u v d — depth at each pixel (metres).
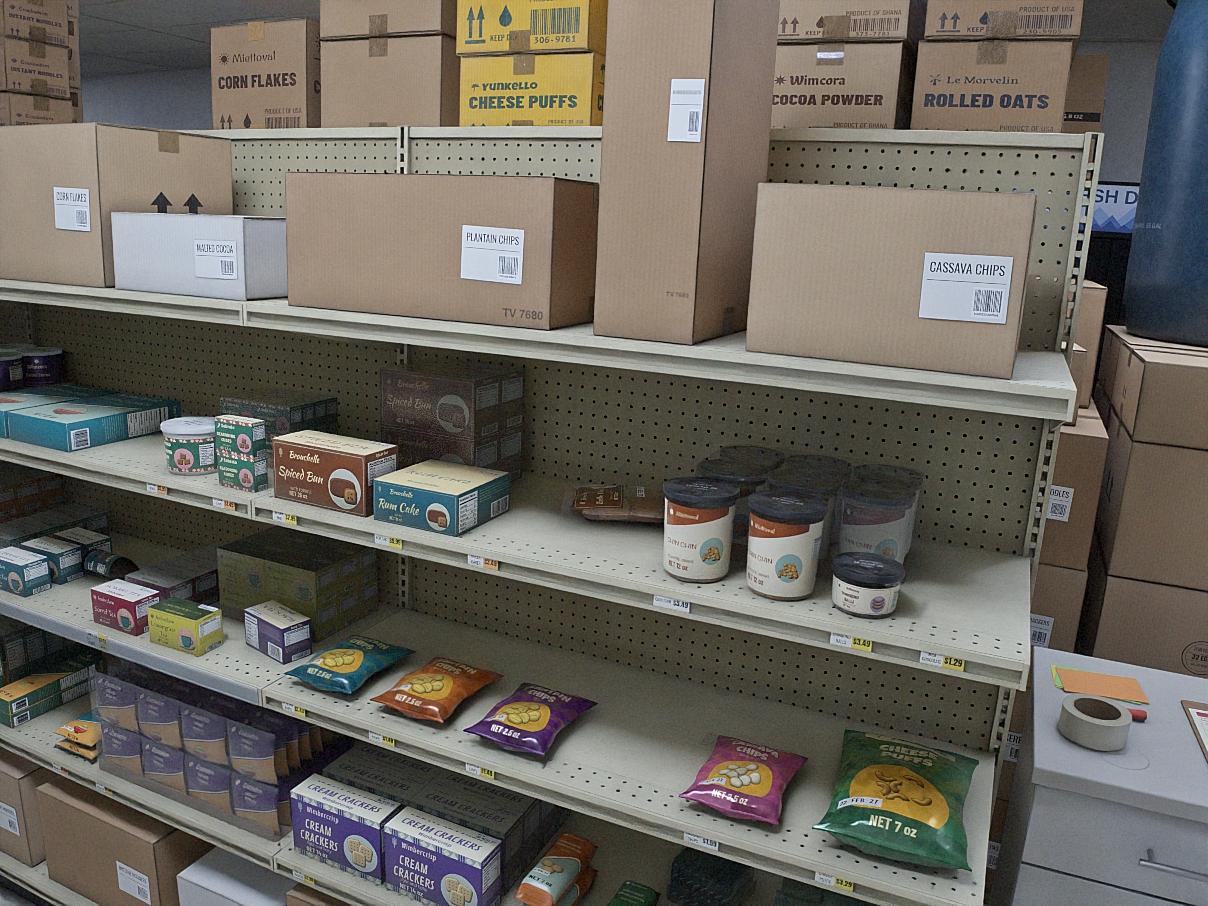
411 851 1.589
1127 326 2.383
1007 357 1.035
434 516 1.414
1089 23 4.345
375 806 1.656
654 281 1.196
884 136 1.413
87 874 1.992
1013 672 1.083
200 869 1.868
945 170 1.430
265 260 1.519
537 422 1.777
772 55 1.338
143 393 2.221
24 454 1.787
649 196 1.176
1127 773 1.410
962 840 1.219
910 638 1.125
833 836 1.253
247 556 1.835
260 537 1.942
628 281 1.211
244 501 1.540
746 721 1.597
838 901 1.403
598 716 1.590
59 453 1.751
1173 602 1.896
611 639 1.805
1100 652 1.976
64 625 1.826
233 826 1.774
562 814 1.840
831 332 1.114
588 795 1.366
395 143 1.792
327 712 1.558
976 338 1.046
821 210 1.091
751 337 1.158
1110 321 4.071
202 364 2.118
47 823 2.017
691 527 1.248
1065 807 1.435
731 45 1.168
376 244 1.362
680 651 1.792
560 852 1.600
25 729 2.048
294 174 1.397
